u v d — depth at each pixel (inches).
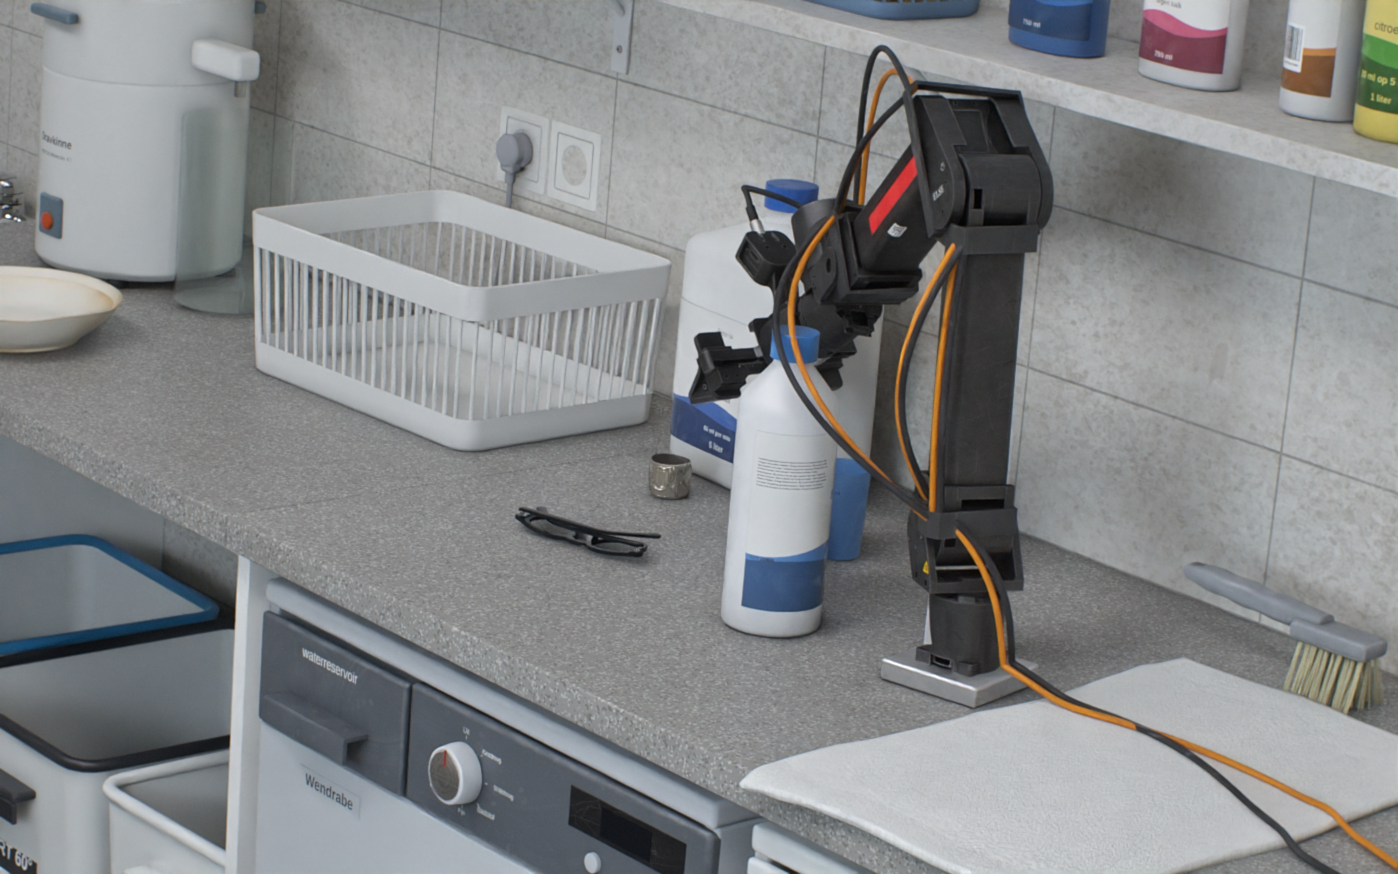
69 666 152.63
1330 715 110.99
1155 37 113.39
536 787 112.21
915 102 110.42
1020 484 128.07
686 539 124.29
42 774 141.84
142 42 149.28
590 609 116.09
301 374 138.84
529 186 147.55
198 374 140.00
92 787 140.25
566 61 144.86
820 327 120.54
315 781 121.95
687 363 131.46
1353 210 115.11
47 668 151.91
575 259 141.09
